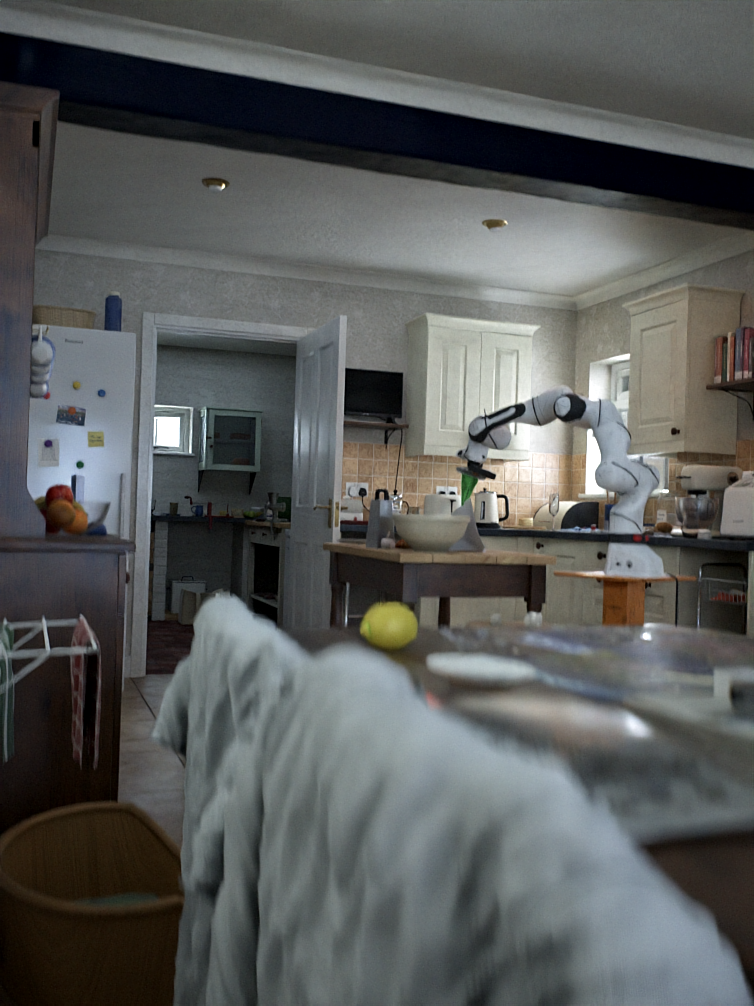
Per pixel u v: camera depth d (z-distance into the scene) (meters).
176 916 1.862
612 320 6.181
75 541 2.521
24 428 2.496
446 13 2.899
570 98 3.455
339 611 4.262
